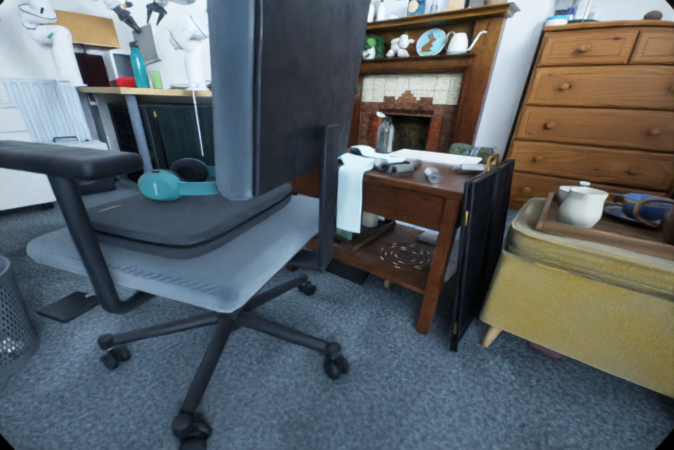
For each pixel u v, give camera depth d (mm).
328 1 402
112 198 1936
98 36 1939
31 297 984
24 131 1507
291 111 393
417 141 2680
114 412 638
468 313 916
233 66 302
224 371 744
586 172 1684
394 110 2456
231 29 286
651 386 610
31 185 1581
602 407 685
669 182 1500
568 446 603
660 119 1446
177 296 443
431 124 2305
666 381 590
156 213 545
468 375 757
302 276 1003
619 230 674
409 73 2289
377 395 697
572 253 611
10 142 374
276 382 720
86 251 392
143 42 1905
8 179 1508
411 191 760
